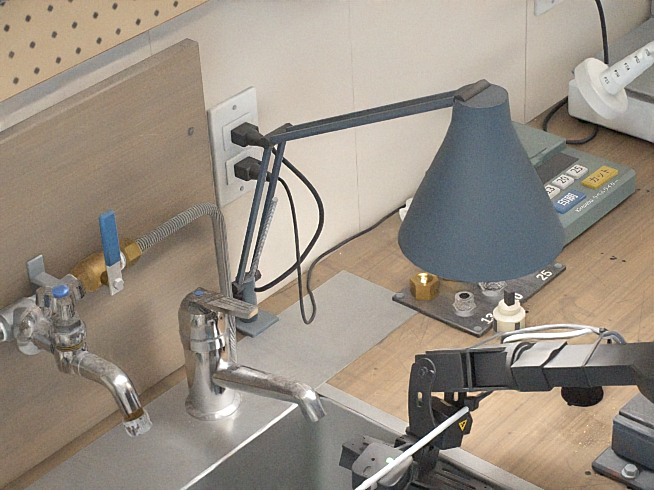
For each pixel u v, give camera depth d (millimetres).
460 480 1556
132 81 1539
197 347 1613
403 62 1930
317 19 1778
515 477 1562
